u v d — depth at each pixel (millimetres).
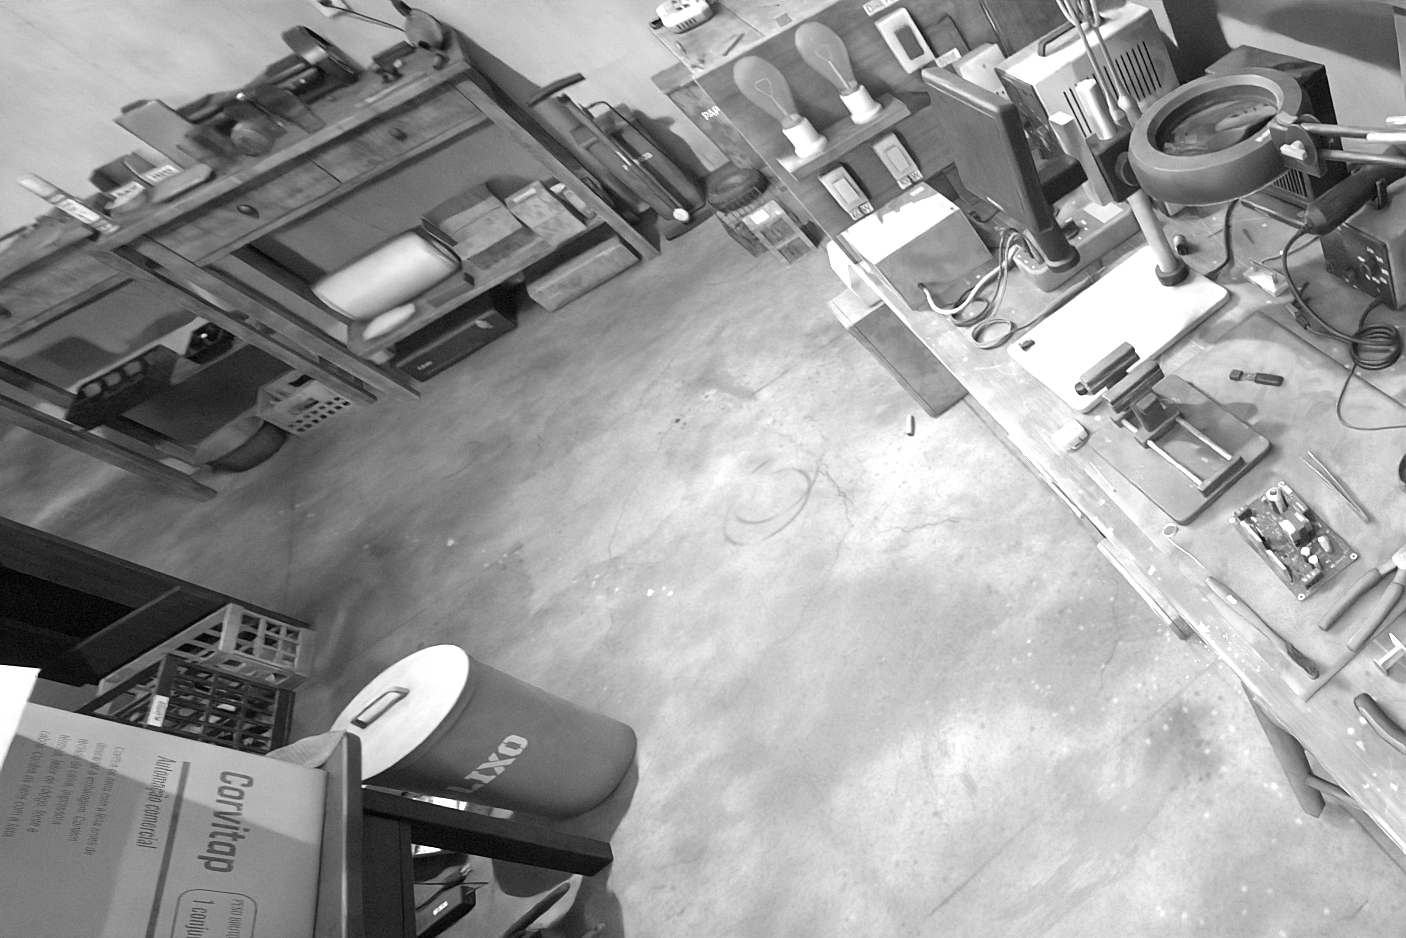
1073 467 930
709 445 2574
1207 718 1664
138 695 2280
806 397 2605
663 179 3472
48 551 2064
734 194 3435
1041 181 872
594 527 2466
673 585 2243
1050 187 876
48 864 983
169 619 2264
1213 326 1017
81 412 2774
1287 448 873
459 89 2792
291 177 2662
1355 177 870
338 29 2876
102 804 1067
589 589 2310
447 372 3237
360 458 3005
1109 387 886
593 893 1748
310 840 1247
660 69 3481
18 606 2219
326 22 2851
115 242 2481
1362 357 928
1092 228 1136
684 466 2540
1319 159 693
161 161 2764
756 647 2046
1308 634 740
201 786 1176
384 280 3093
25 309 2583
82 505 3279
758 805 1782
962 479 2228
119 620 2215
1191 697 1699
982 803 1667
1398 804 639
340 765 1347
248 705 2203
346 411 3200
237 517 2960
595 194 3171
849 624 2021
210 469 3198
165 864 1078
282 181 2655
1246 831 1517
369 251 3086
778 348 2804
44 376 2869
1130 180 909
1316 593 762
